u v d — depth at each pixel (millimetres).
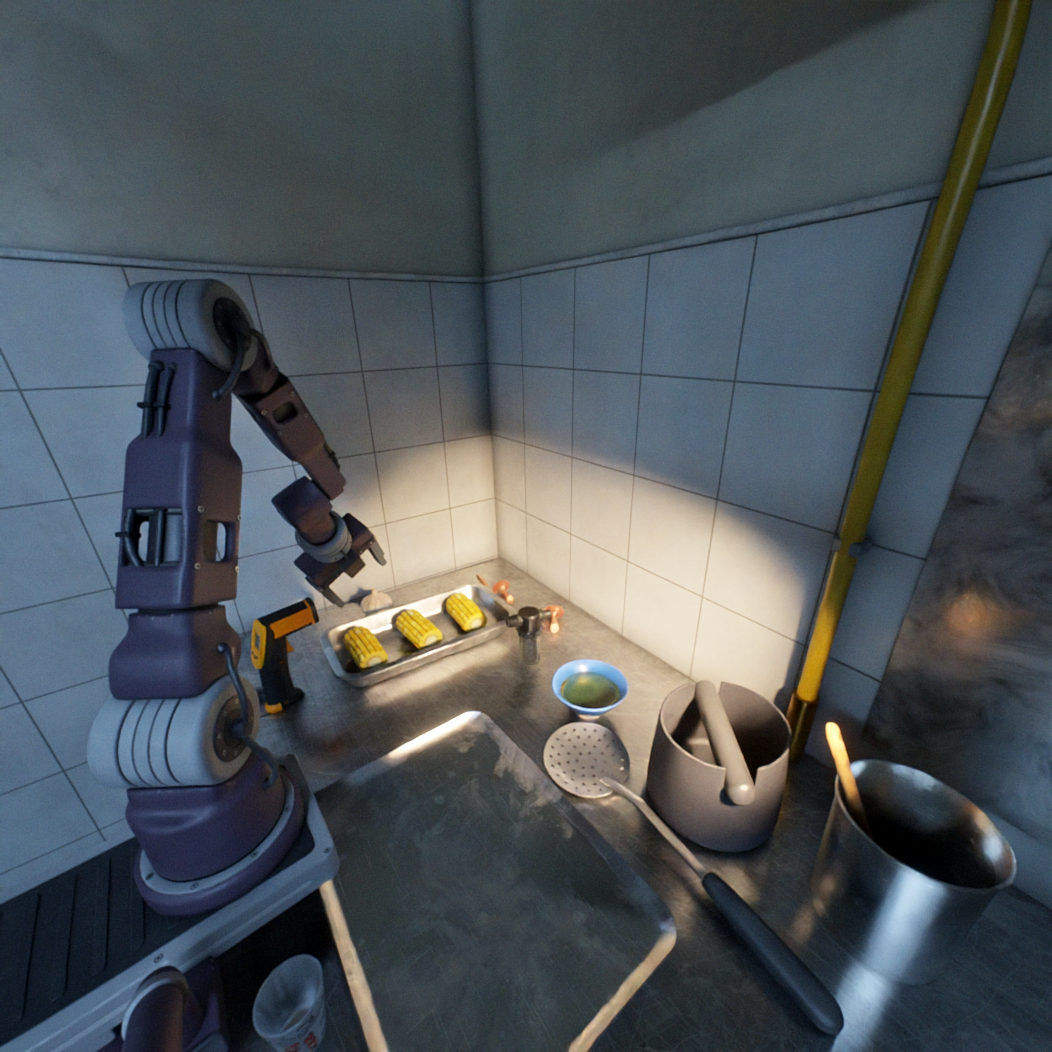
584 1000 395
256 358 444
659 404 670
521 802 560
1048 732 420
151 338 382
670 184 580
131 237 649
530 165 763
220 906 390
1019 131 357
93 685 788
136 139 625
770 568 595
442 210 859
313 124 719
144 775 350
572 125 677
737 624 657
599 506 830
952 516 431
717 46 503
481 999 397
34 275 609
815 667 548
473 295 937
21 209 591
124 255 651
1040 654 410
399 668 764
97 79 592
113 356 671
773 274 505
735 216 528
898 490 463
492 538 1165
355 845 516
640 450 721
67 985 351
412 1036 378
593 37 617
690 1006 394
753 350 543
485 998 398
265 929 450
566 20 644
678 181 571
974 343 396
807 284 482
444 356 945
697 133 539
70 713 783
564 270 753
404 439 954
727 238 533
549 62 683
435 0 757
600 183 662
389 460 951
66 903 399
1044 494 383
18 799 784
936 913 362
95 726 349
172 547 368
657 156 584
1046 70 340
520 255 839
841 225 448
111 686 353
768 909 456
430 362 933
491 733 654
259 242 726
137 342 383
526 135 754
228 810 379
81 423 675
